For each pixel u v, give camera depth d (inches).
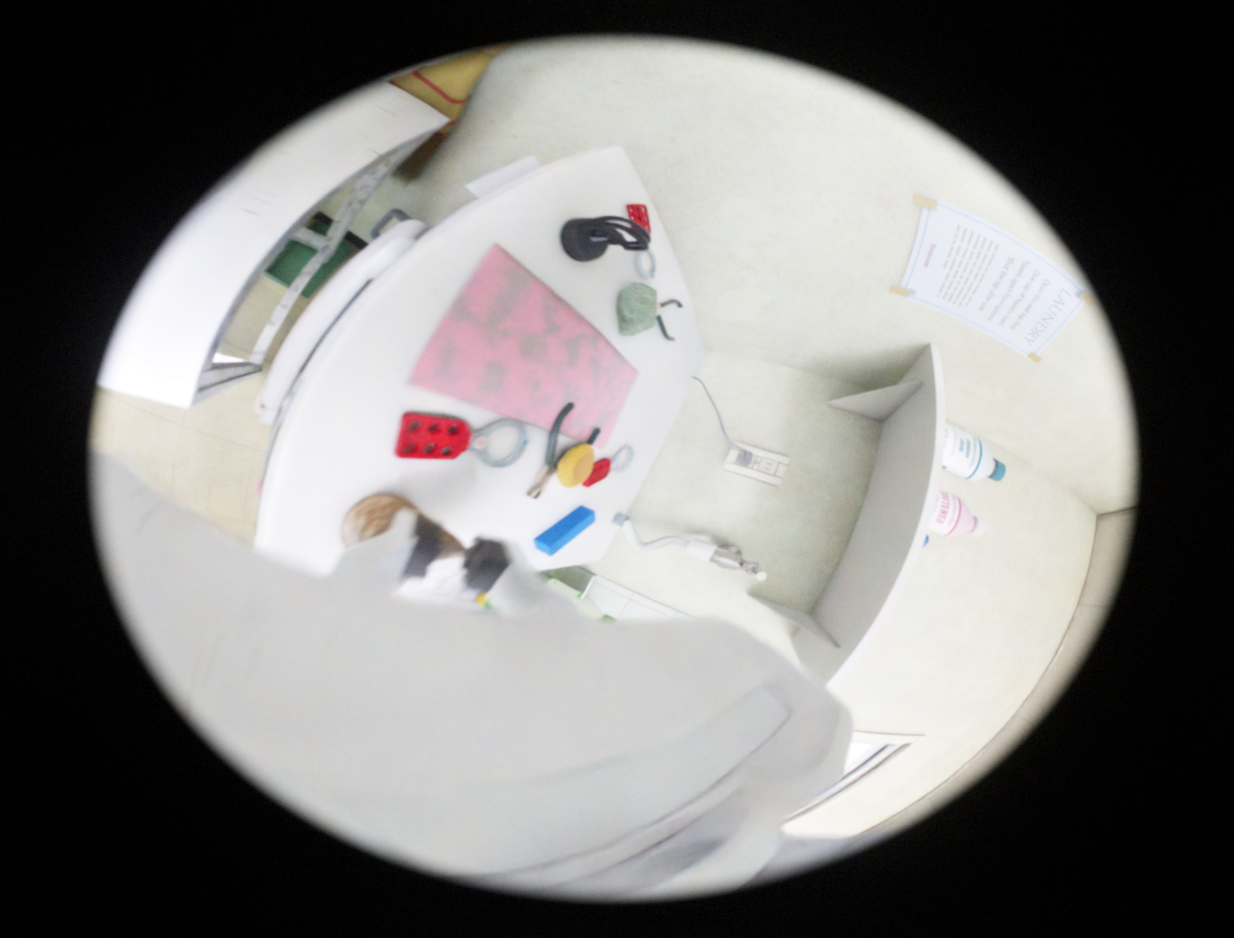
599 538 20.71
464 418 8.21
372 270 5.11
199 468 10.73
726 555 18.24
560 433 12.39
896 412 15.54
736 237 11.32
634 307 11.26
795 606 17.48
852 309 12.51
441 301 5.75
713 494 22.57
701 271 15.68
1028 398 5.99
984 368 8.19
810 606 17.00
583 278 9.24
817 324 15.77
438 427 7.44
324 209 8.41
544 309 8.51
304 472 4.52
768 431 22.23
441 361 6.61
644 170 7.79
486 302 6.72
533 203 5.58
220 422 12.63
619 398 15.00
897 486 12.81
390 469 6.68
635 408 17.23
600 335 11.52
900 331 11.51
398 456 6.48
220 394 11.62
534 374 9.68
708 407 24.78
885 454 16.15
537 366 9.61
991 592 9.02
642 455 21.03
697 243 13.03
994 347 6.25
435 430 7.42
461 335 6.68
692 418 25.05
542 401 10.62
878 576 10.67
